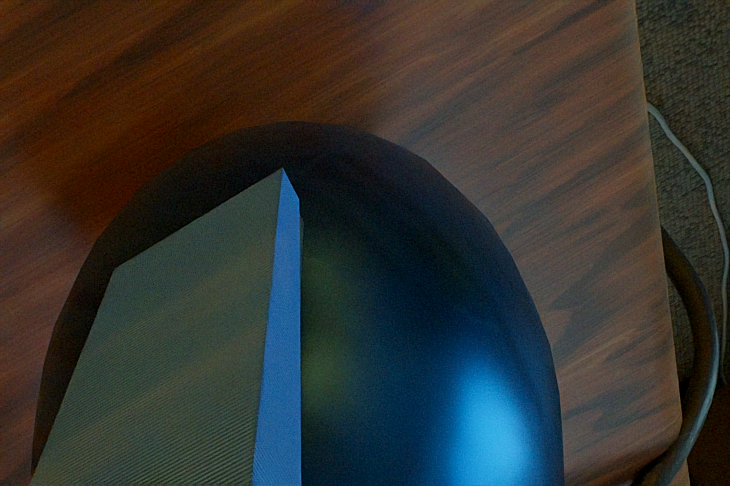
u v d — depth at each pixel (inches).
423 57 5.71
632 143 6.56
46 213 5.56
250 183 4.47
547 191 6.56
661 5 49.16
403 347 4.16
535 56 5.93
